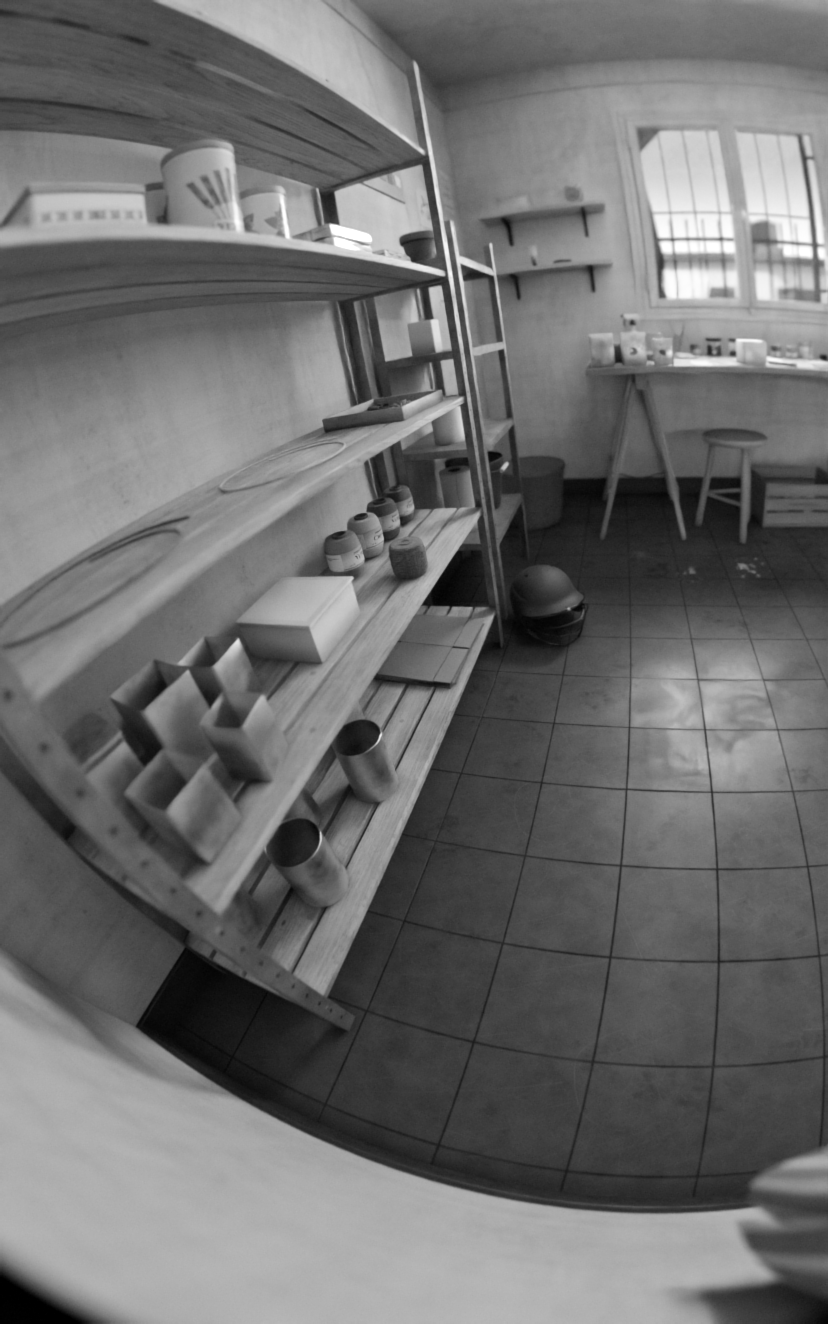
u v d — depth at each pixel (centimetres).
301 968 60.1
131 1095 20.0
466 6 103.5
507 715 128.5
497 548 157.6
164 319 66.1
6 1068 10.1
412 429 90.1
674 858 82.2
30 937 37.9
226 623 86.0
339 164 85.1
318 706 69.7
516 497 193.9
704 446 239.4
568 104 166.7
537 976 66.4
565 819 96.3
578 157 181.8
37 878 42.4
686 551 195.2
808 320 187.3
